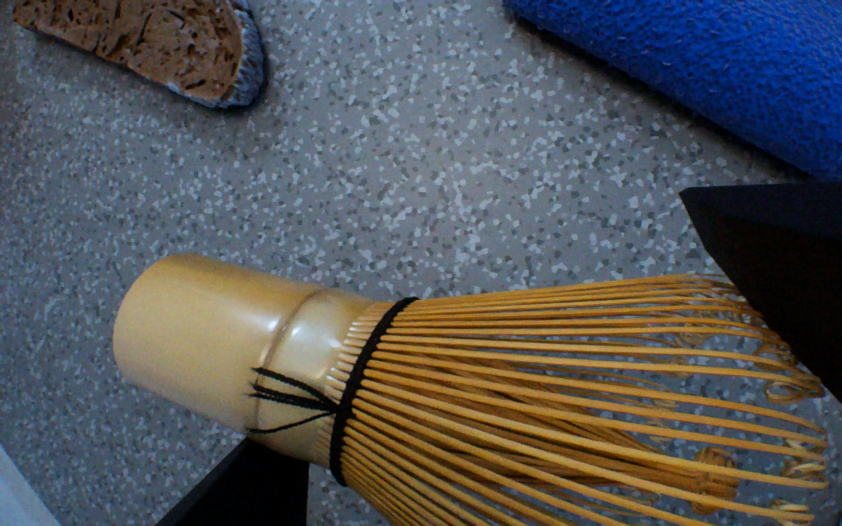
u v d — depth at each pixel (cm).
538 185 16.5
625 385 9.3
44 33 20.6
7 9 23.8
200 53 18.4
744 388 14.6
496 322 5.9
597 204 16.0
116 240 20.3
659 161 15.6
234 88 17.7
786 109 12.7
